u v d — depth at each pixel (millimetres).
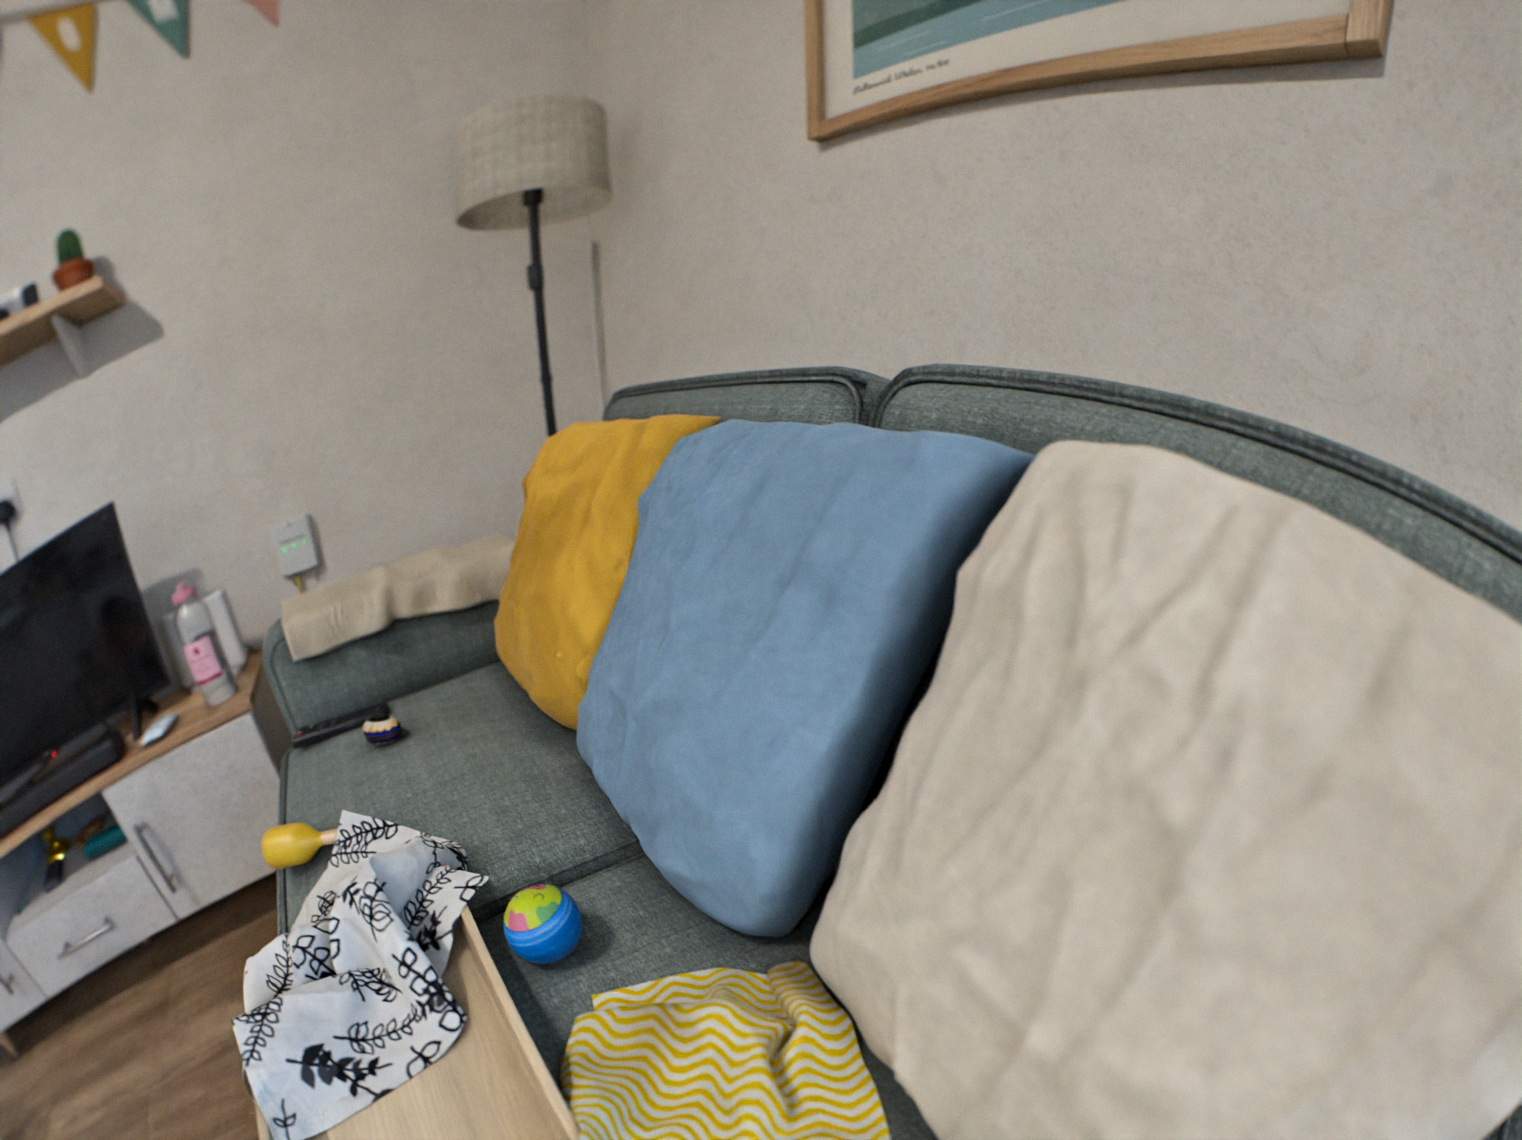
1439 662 146
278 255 604
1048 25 170
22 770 783
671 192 706
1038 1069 288
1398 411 250
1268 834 203
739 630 441
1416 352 201
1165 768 223
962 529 351
